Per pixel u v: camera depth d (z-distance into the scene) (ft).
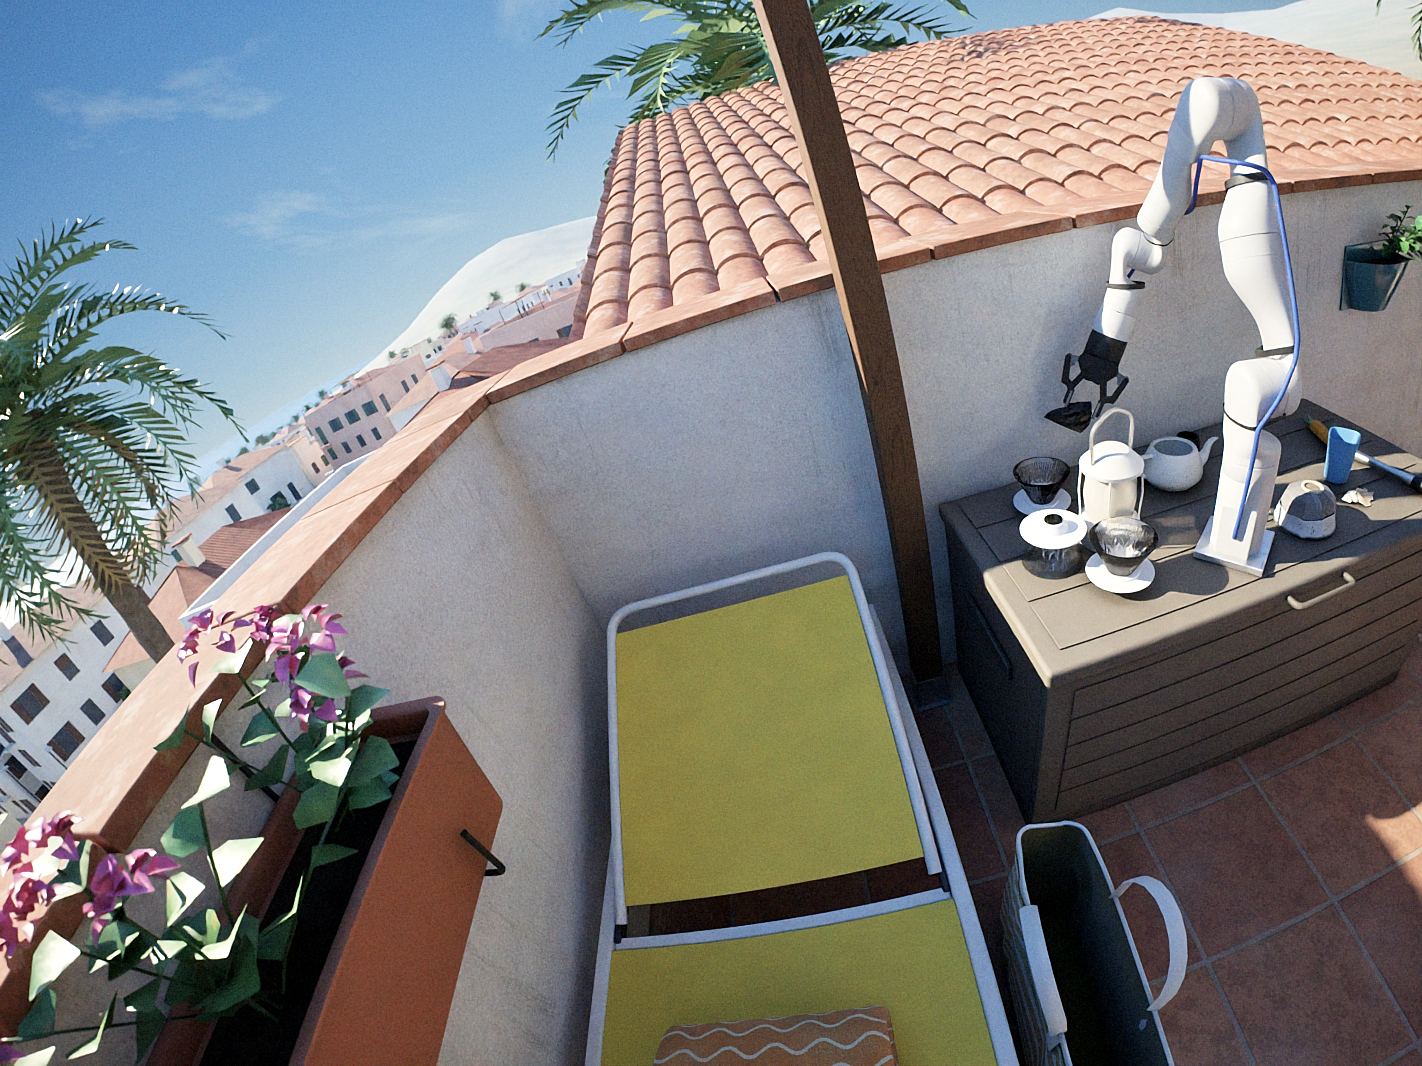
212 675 1.422
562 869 3.064
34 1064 0.483
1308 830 2.573
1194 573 2.649
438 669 2.598
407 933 1.234
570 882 3.094
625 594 4.585
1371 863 2.188
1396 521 2.231
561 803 3.308
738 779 3.220
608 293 8.334
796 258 7.241
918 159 9.020
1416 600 2.462
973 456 3.948
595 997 2.554
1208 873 2.727
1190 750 3.072
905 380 3.663
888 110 11.457
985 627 3.544
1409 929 1.782
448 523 3.011
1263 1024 1.911
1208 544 2.703
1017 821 3.604
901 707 3.564
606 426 3.839
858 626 3.541
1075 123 8.520
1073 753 2.981
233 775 1.410
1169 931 1.632
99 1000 0.775
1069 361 3.318
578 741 3.779
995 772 3.987
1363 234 2.794
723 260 7.892
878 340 3.132
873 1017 1.900
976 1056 1.851
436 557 2.827
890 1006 2.167
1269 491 2.298
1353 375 3.416
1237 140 1.846
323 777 1.177
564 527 4.255
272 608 1.551
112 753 1.232
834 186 2.692
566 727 3.678
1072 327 3.422
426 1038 1.145
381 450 3.367
